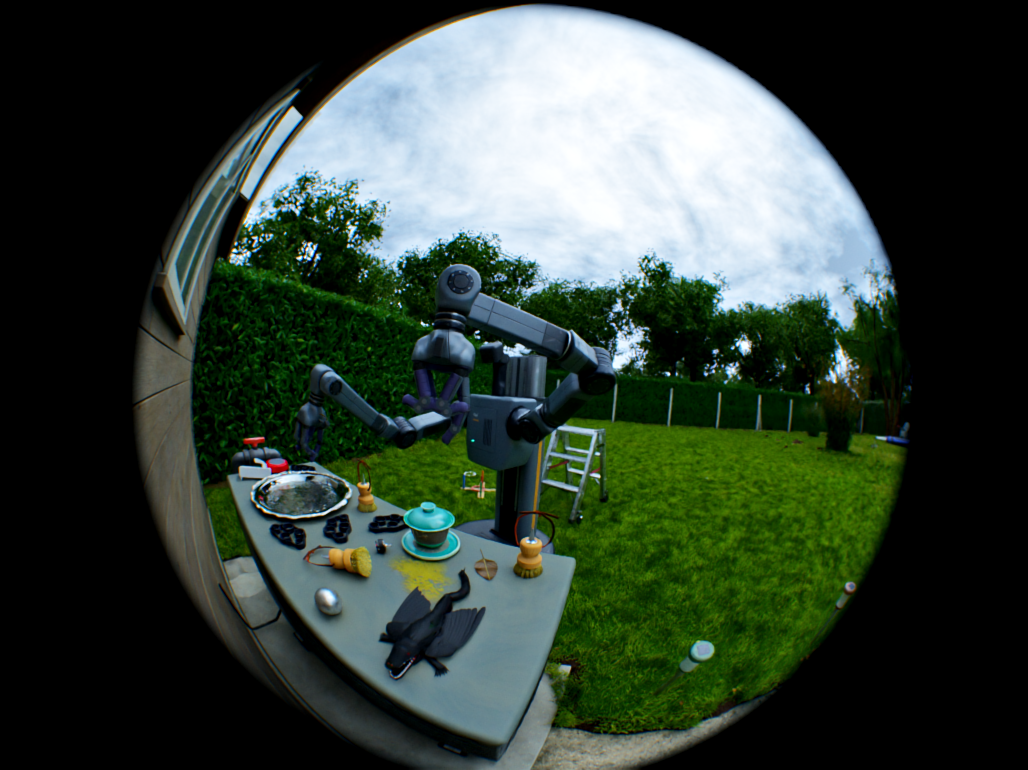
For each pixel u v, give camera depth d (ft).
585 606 3.093
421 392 1.320
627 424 32.519
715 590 2.655
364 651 0.444
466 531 4.160
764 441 17.607
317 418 2.007
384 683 0.323
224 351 3.607
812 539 2.316
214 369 3.215
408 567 1.116
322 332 7.747
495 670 0.523
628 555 4.497
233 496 0.936
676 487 8.730
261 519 0.923
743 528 4.524
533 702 1.189
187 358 1.265
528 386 3.859
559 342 1.944
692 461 12.555
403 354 12.346
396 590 0.901
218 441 3.378
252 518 0.866
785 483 6.614
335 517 1.358
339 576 0.839
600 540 5.184
